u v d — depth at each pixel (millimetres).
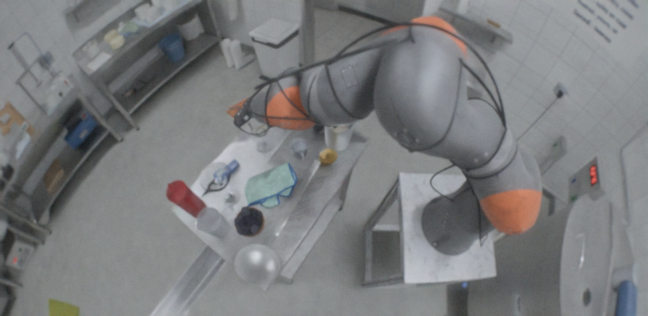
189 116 2318
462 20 1258
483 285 989
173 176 1967
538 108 1287
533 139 1475
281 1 1987
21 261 1304
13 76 1085
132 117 2374
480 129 318
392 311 1390
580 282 466
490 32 1099
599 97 839
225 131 2195
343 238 1672
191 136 2183
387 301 1428
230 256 799
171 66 2411
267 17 2242
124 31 1816
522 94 1318
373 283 1194
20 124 1160
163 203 1836
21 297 1170
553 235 649
